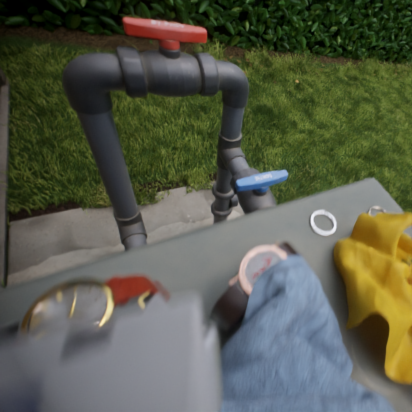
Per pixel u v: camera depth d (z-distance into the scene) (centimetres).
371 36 281.6
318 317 19.1
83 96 41.3
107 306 13.1
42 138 104.0
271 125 161.6
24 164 93.3
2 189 85.0
